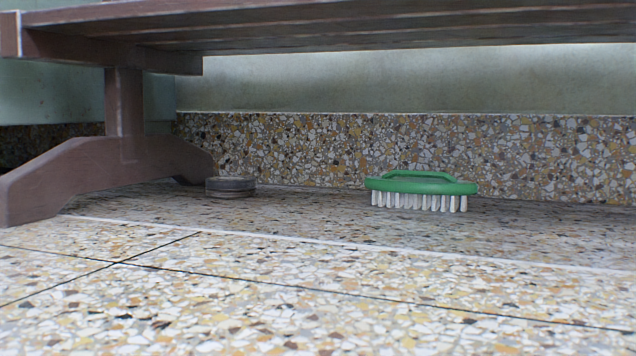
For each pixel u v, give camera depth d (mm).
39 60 551
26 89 613
